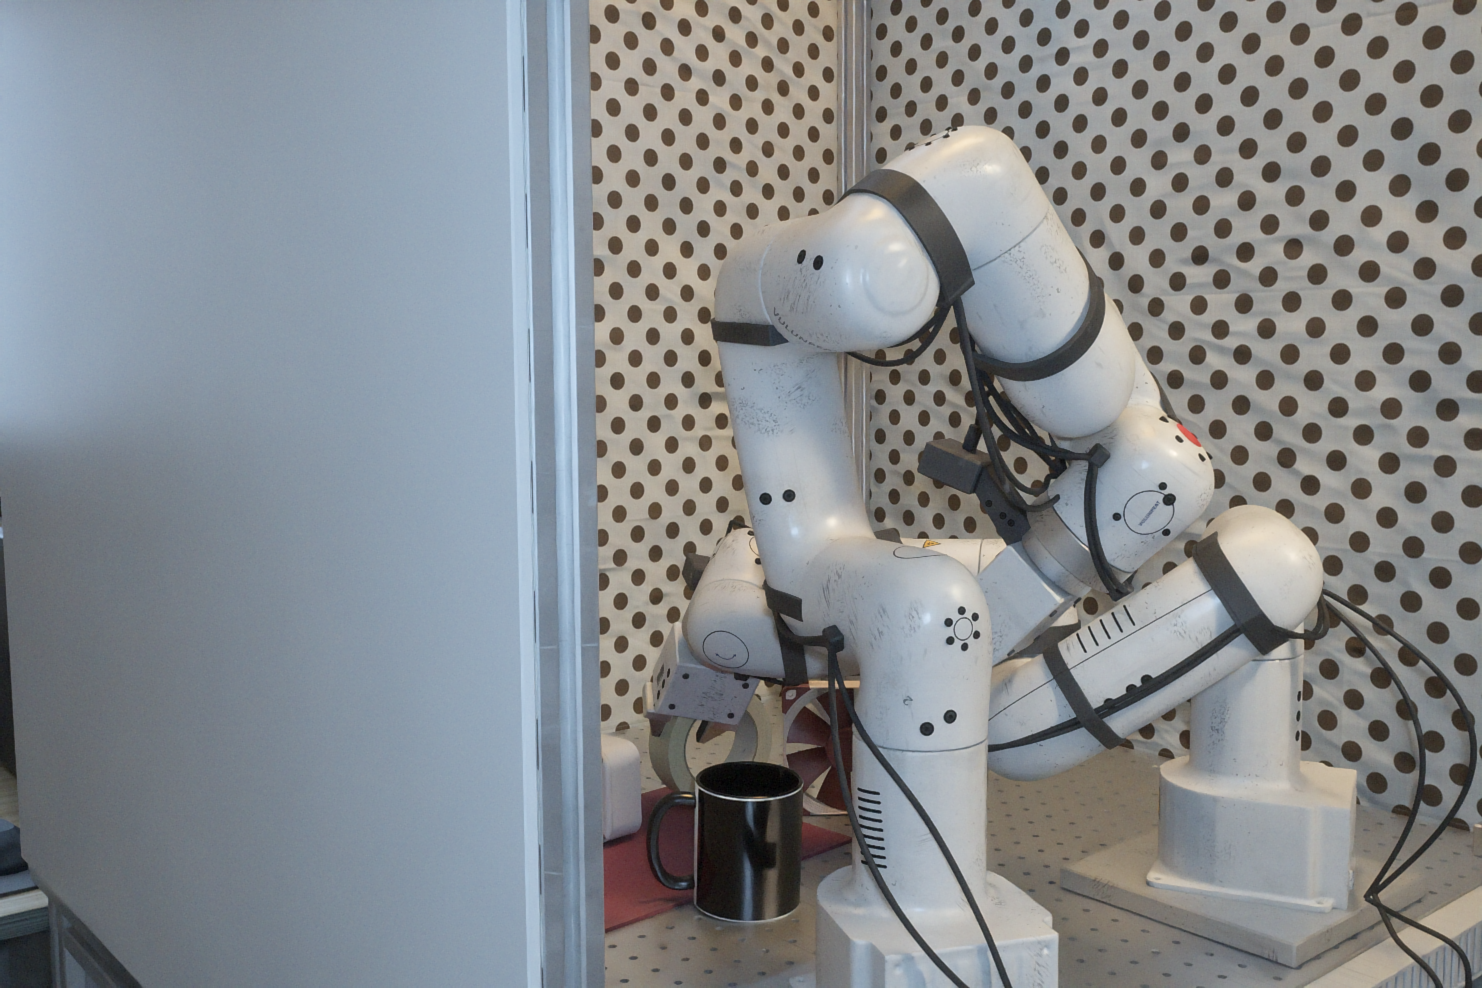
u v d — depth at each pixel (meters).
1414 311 1.224
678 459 1.593
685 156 1.570
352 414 0.620
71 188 0.931
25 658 1.117
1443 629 1.224
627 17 1.507
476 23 0.516
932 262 0.764
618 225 1.518
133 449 0.866
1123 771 1.401
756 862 1.023
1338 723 1.303
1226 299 1.362
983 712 0.808
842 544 0.869
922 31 1.637
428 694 0.582
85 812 1.009
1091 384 0.819
